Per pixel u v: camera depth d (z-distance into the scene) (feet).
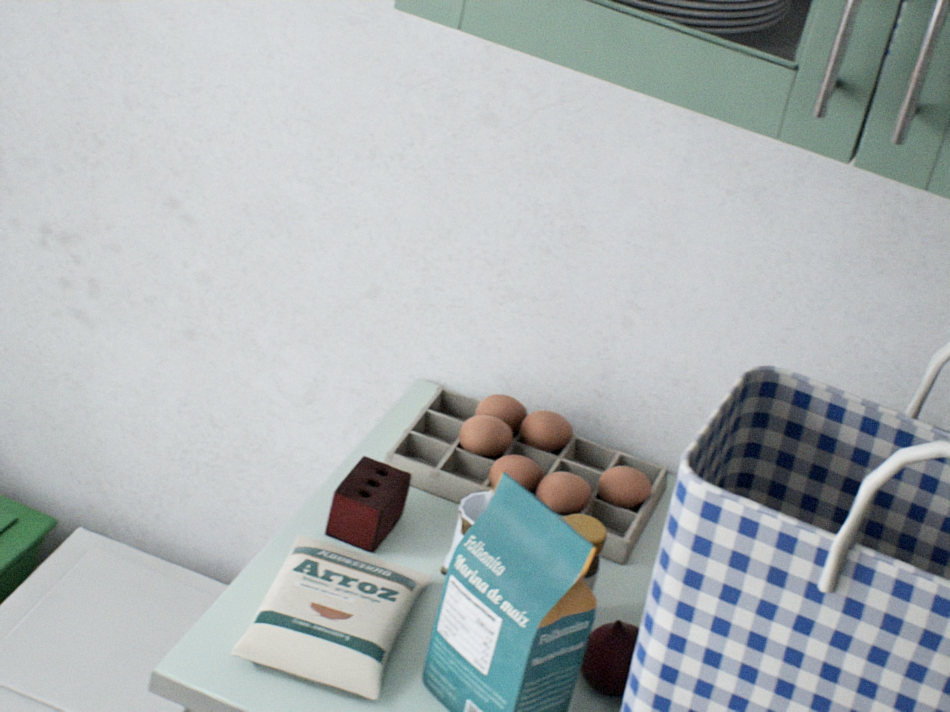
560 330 7.575
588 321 7.522
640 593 6.985
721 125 7.068
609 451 7.518
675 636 5.658
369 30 7.383
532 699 6.100
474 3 6.020
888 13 5.620
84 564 8.164
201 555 8.536
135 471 8.488
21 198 8.171
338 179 7.653
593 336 7.538
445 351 7.774
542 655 6.021
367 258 7.738
